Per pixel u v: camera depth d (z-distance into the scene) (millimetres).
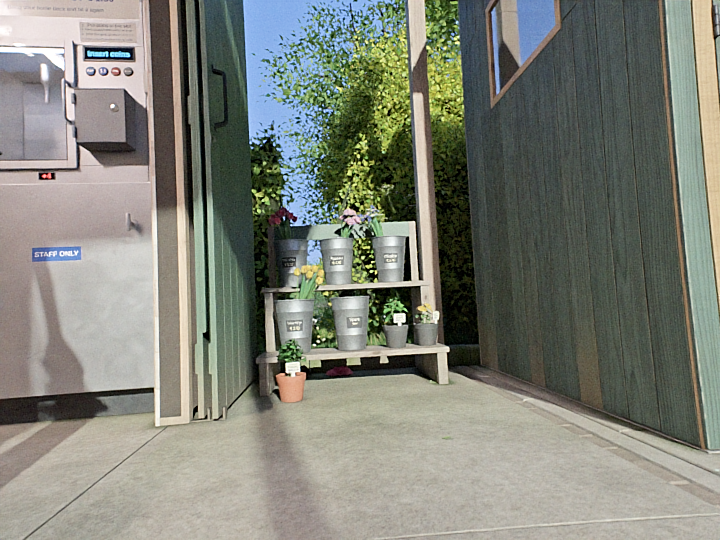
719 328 1061
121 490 969
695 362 1059
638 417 1253
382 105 3608
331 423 1395
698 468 957
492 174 2186
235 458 1122
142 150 1724
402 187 2953
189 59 1568
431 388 1858
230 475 1012
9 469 1160
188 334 1524
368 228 2338
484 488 877
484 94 2250
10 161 1669
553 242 1647
